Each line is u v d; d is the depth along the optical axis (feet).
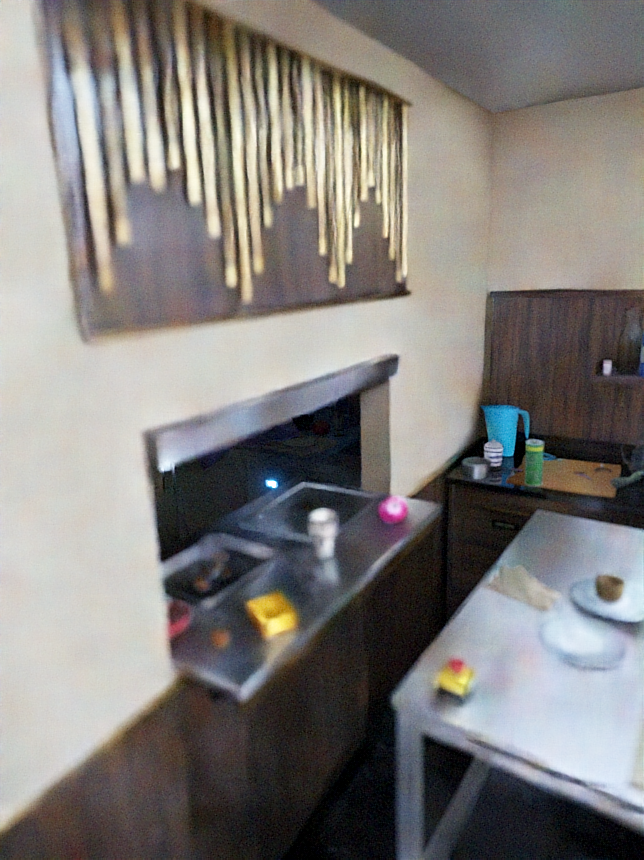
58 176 3.181
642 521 7.276
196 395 4.234
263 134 4.367
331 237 5.299
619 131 8.011
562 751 3.965
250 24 4.112
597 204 8.348
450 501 8.593
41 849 3.524
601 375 8.074
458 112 7.665
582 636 5.074
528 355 9.211
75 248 3.275
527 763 3.974
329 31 5.098
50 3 2.988
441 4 4.980
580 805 6.716
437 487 8.456
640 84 7.640
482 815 6.631
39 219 3.118
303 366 5.335
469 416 9.450
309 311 5.317
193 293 4.018
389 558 5.797
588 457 9.047
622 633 5.158
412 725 4.499
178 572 5.546
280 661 4.345
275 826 5.738
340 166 5.272
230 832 5.120
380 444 7.145
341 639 6.467
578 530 7.088
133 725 4.011
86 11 3.153
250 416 4.567
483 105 8.333
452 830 5.678
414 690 4.561
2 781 3.311
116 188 3.368
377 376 6.298
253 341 4.702
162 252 3.754
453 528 8.674
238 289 4.396
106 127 3.288
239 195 4.231
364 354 6.275
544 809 6.680
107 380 3.584
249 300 4.428
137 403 3.795
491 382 9.623
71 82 3.124
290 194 4.796
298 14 4.723
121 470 3.749
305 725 6.010
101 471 3.622
